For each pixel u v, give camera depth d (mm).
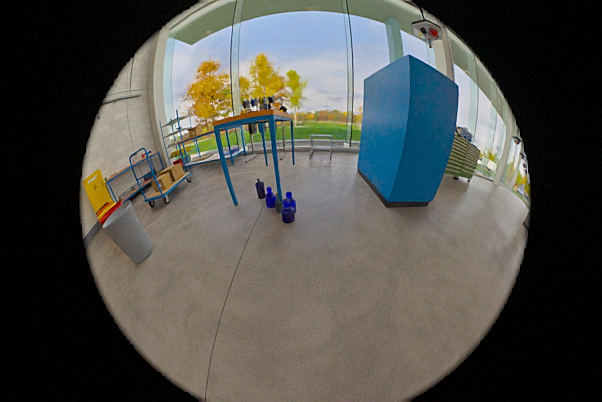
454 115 560
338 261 754
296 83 17448
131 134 1301
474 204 1114
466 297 285
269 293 587
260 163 2507
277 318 474
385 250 783
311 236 939
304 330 426
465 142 1400
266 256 794
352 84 2246
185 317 357
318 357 309
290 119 1651
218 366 197
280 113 1012
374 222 1030
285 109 1593
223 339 332
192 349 219
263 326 432
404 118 742
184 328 300
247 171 2153
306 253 816
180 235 880
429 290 463
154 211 1177
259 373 222
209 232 948
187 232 922
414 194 1082
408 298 473
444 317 280
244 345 333
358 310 488
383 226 981
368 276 645
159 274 514
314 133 8495
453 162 1738
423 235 837
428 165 895
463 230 763
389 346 288
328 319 468
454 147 1550
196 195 1512
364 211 1161
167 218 1068
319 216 1125
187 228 965
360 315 464
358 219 1073
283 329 428
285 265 742
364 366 236
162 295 400
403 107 713
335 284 628
